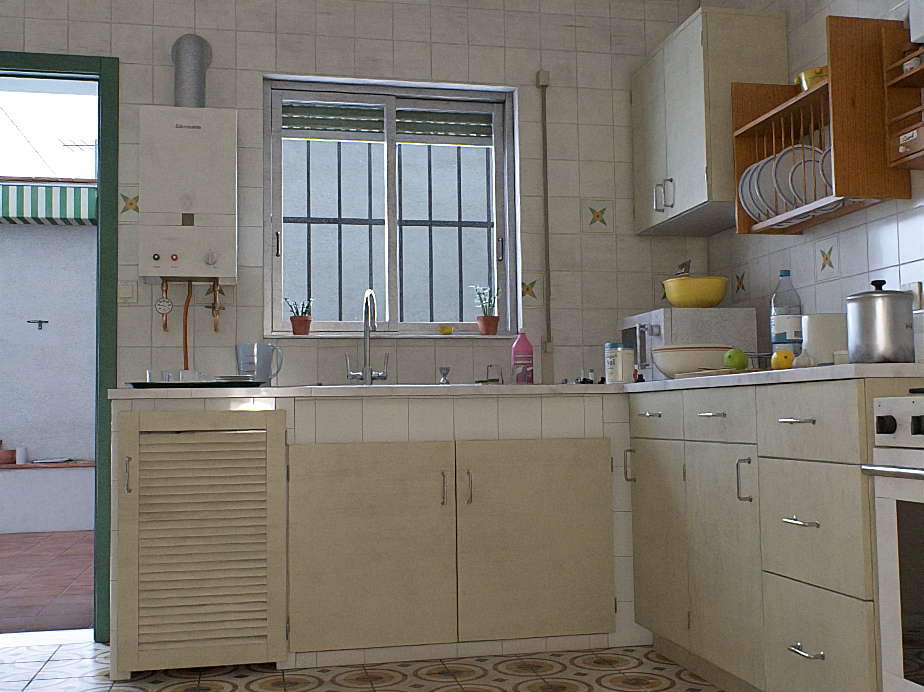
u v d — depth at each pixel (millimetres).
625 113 4143
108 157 3703
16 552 6074
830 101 2861
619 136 4131
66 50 3707
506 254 4105
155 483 3104
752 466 2557
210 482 3137
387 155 4008
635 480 3331
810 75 3105
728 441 2686
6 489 7107
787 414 2390
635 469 3336
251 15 3855
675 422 3021
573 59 4112
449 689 2905
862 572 2097
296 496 3185
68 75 3720
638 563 3312
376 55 3945
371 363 3860
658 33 4198
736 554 2642
